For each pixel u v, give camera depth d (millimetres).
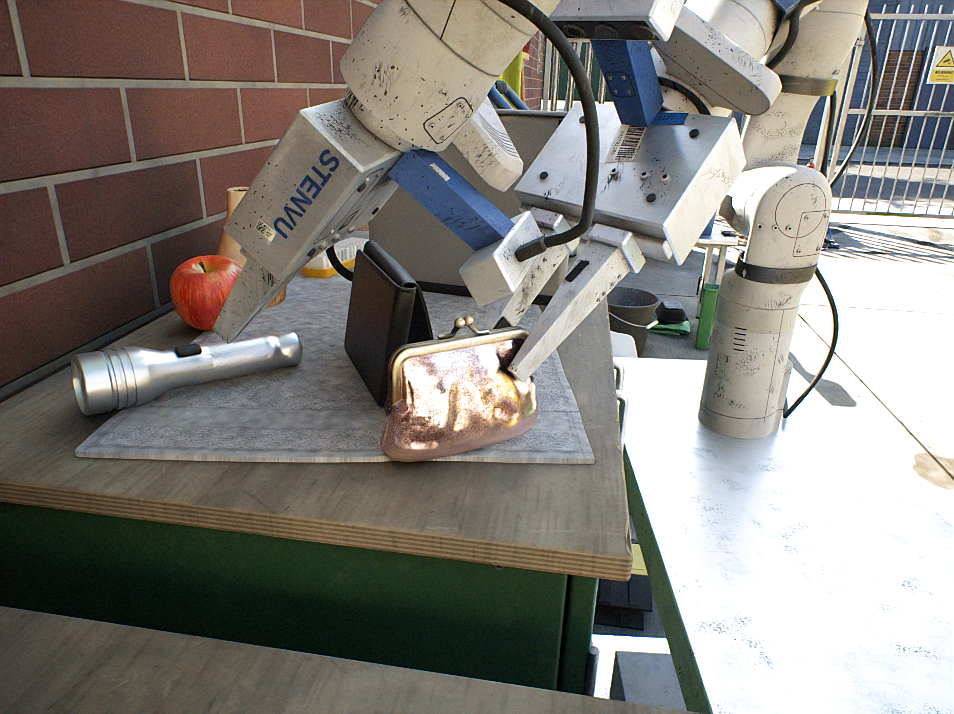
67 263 569
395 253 767
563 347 630
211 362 503
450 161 708
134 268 656
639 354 3007
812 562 610
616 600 1488
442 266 755
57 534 432
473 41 322
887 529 660
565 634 401
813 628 535
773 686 481
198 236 764
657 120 448
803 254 739
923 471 2145
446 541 365
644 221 412
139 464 422
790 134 754
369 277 524
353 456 429
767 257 737
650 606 1477
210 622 440
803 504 696
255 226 364
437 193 381
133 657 330
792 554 620
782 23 465
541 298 729
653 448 798
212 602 433
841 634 529
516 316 461
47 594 455
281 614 427
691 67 424
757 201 722
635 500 738
